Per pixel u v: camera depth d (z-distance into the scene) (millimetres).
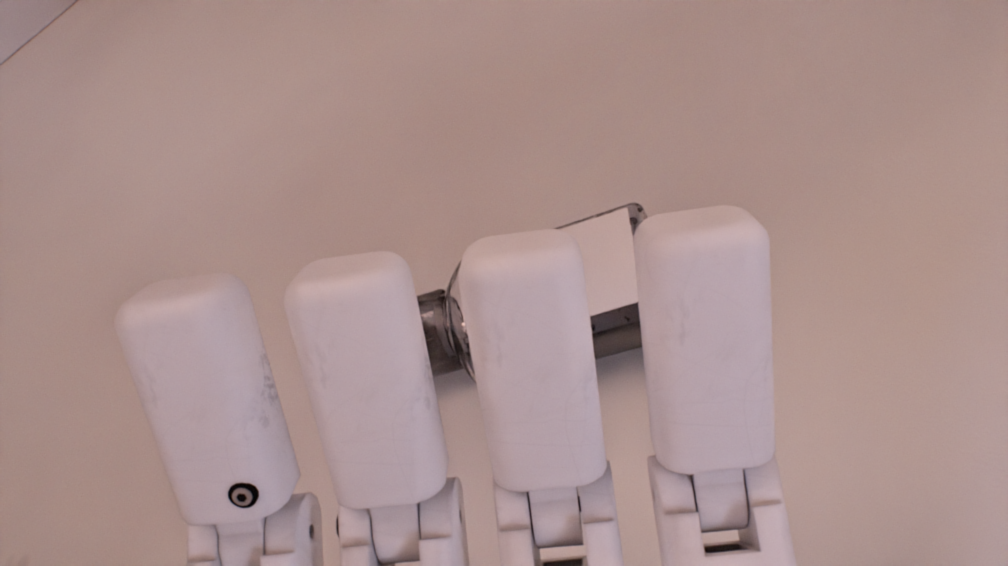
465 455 171
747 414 85
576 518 92
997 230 153
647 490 150
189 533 97
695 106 206
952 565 124
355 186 244
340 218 238
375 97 269
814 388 149
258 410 90
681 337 82
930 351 145
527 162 219
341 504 92
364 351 84
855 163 175
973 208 158
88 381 240
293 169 263
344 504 92
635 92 218
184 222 271
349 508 92
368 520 95
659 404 87
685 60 218
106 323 254
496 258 81
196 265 253
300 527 96
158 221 278
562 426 86
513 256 81
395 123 255
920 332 147
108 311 258
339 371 85
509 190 215
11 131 380
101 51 394
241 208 262
